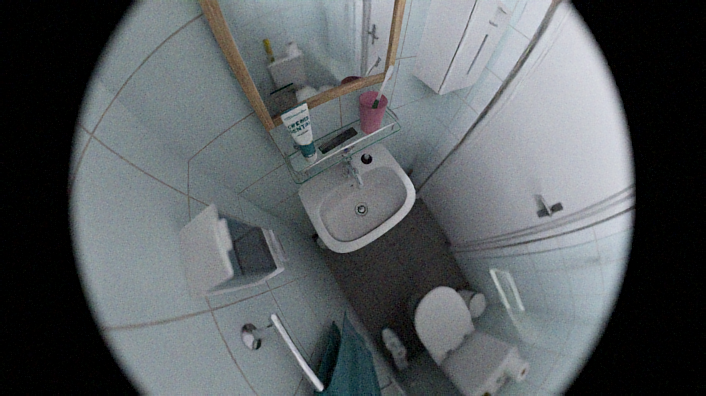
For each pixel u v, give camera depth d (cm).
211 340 10.9
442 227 133.9
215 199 28.9
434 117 78.7
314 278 73.4
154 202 11.8
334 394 14.2
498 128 51.8
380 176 69.7
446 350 63.1
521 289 58.0
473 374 39.0
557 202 33.6
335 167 62.6
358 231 67.2
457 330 67.3
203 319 11.9
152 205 11.4
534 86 27.4
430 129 89.0
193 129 19.5
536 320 40.8
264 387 11.9
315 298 57.6
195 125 19.3
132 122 8.4
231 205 35.3
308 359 26.1
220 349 11.1
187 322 9.4
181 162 20.3
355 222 69.0
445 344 64.6
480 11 14.2
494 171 63.9
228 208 33.2
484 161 67.7
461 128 68.5
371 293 118.2
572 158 22.8
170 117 14.5
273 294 32.8
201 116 19.1
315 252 112.6
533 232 46.8
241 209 40.1
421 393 55.9
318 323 44.6
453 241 125.6
